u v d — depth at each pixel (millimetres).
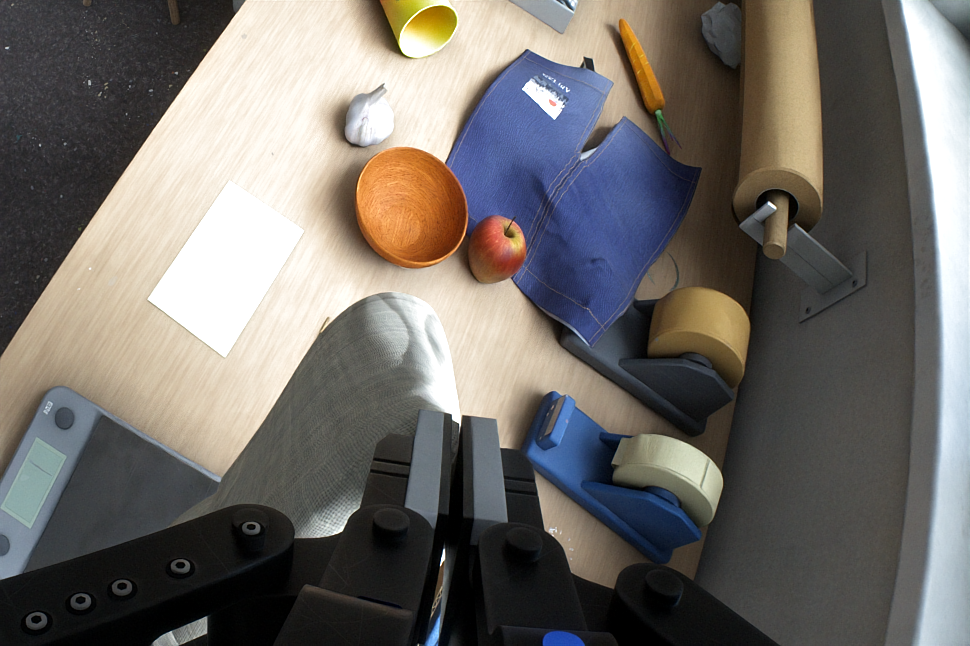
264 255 643
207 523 81
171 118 708
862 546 308
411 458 105
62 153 1744
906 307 343
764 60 511
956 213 304
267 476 181
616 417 563
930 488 240
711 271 613
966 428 245
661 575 59
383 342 205
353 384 178
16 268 1625
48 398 573
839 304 439
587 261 569
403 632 54
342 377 193
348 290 627
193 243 651
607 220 593
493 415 574
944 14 389
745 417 538
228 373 602
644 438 458
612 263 567
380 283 628
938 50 370
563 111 662
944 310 277
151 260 647
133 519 527
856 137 476
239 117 705
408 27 744
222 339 613
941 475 237
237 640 76
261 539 76
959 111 342
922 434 263
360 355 202
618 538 520
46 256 1634
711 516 416
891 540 281
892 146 409
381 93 632
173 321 623
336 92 713
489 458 95
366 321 234
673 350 503
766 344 547
